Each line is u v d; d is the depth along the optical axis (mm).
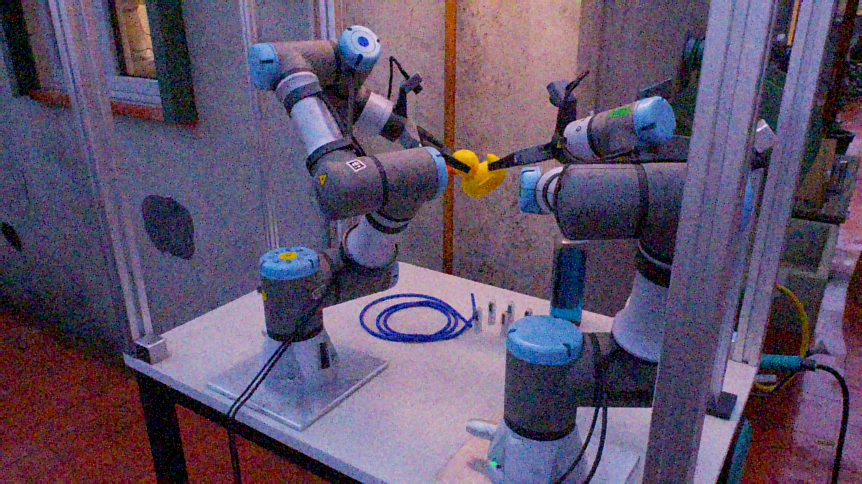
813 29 908
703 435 925
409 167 850
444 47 1484
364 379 1046
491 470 820
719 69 474
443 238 1573
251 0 1164
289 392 1008
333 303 1025
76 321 3030
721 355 955
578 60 1334
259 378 1046
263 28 1784
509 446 795
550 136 1408
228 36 1871
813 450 2279
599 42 1412
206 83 1991
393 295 1341
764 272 1044
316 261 987
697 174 505
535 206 832
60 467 2225
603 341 764
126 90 2292
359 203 816
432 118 1563
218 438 2360
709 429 937
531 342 744
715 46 471
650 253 657
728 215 502
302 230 1955
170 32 1929
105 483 2150
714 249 516
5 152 2900
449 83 1436
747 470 2187
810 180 2964
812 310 2187
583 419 960
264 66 864
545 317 800
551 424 766
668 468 612
